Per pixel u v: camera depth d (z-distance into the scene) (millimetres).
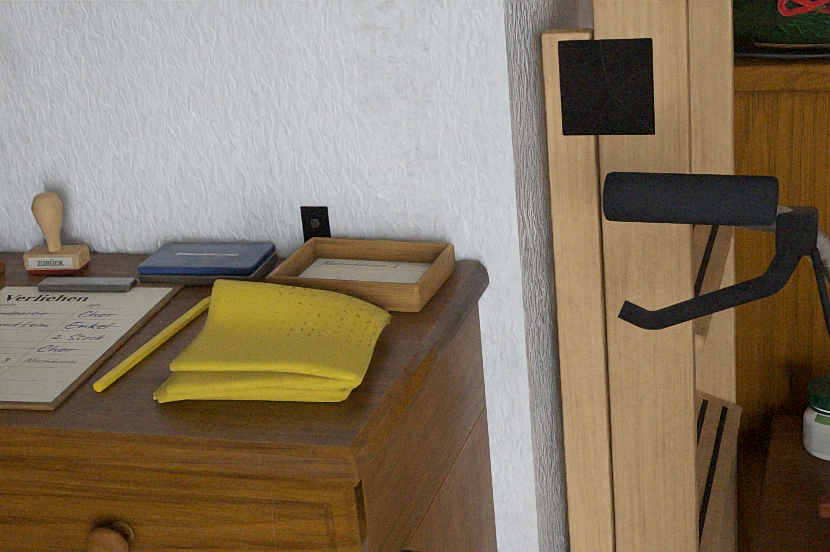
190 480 885
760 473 1663
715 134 1454
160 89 1162
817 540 1317
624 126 1086
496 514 1216
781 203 1539
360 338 943
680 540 1207
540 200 1191
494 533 1196
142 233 1217
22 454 902
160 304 1079
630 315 948
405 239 1146
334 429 860
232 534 889
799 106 1495
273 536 880
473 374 1118
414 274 1080
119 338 1020
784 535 1330
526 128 1134
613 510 1233
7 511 937
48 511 927
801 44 1533
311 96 1124
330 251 1130
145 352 990
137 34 1149
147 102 1169
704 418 1506
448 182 1117
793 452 1478
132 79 1166
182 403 915
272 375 898
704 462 1424
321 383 888
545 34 1084
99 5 1150
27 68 1191
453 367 1062
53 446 893
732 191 890
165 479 890
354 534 866
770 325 1593
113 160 1199
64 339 1027
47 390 943
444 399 1041
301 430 862
